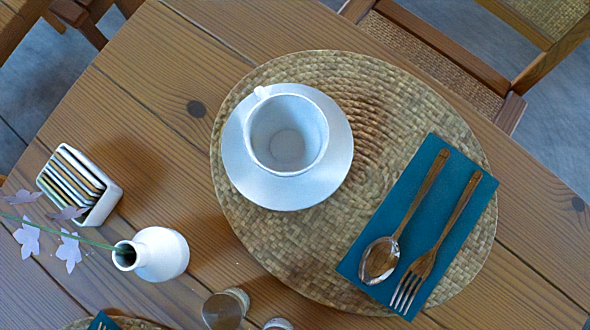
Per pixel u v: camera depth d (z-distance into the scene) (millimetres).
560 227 501
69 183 435
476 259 487
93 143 505
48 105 1284
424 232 483
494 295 485
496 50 1351
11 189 492
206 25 534
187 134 509
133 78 520
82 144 504
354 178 499
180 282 480
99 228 488
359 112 512
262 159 471
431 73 850
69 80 1300
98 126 509
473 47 1349
